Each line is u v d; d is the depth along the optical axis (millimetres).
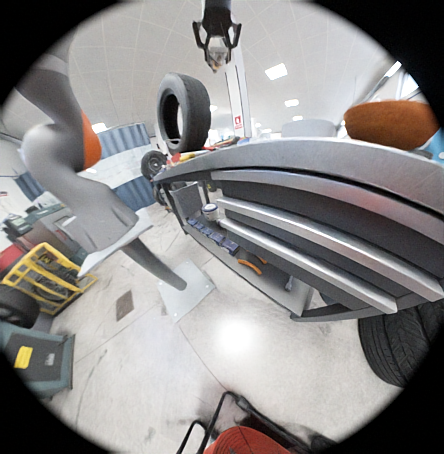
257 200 221
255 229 283
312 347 242
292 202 158
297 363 210
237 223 322
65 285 471
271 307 520
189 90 248
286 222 161
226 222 338
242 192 241
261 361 281
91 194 165
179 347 393
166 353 356
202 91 280
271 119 4481
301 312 341
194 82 236
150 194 2576
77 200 136
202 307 612
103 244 212
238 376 238
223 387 198
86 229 178
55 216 639
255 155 125
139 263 389
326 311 199
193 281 785
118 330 429
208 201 1392
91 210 173
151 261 435
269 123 5251
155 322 526
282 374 192
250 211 218
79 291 627
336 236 102
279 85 1392
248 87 1736
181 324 520
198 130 440
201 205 1545
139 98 1336
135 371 222
